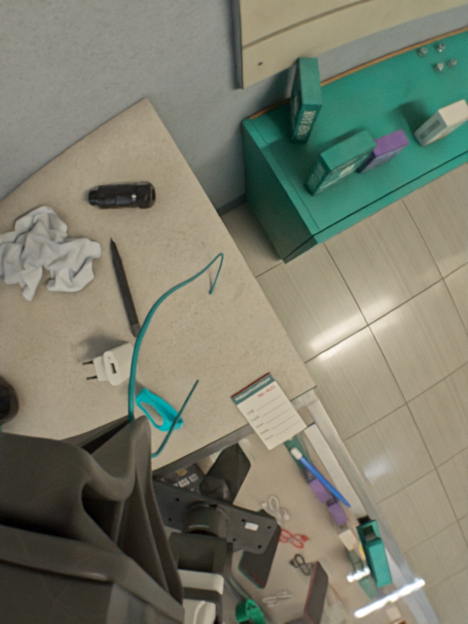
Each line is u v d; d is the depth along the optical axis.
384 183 0.642
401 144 0.539
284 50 0.439
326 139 0.637
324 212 0.650
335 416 1.419
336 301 1.380
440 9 0.467
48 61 0.271
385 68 0.620
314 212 0.650
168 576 0.097
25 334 0.445
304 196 0.648
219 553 0.329
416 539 1.468
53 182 0.427
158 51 0.347
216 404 0.447
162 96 0.441
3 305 0.442
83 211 0.430
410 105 0.627
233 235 1.366
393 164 0.639
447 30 0.602
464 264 1.359
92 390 0.449
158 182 0.426
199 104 0.513
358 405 1.414
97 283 0.437
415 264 1.362
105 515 0.061
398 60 0.618
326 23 0.409
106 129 0.420
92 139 0.422
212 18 0.333
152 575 0.081
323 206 0.649
